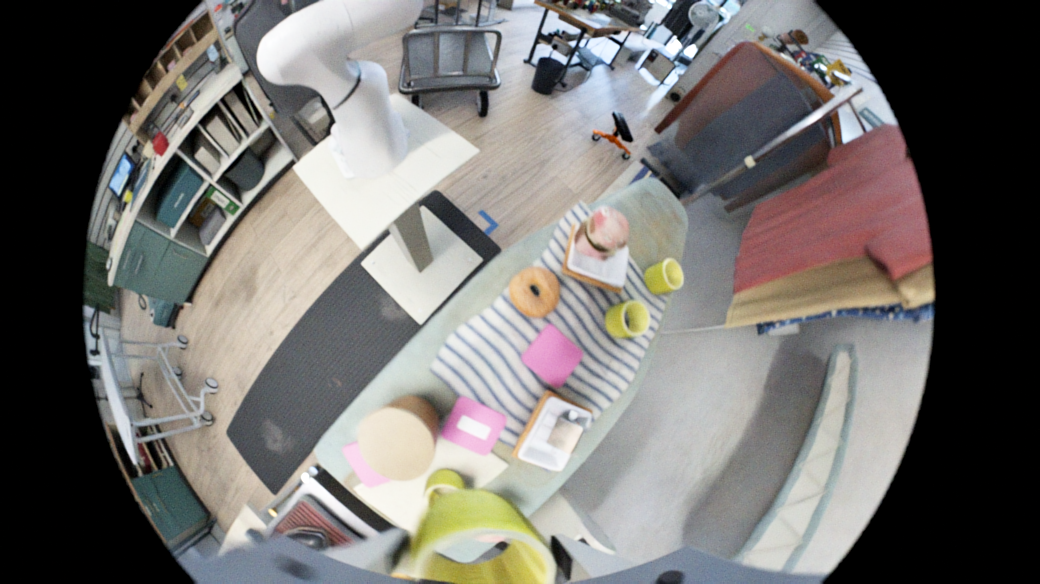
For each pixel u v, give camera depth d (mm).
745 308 368
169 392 670
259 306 1074
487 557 381
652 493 375
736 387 396
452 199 1414
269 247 1140
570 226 495
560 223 493
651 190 570
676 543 234
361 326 1197
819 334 249
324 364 1118
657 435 501
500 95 1645
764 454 231
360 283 1232
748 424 307
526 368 432
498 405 412
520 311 447
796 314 240
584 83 1887
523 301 423
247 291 1064
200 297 939
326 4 111
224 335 971
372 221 462
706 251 912
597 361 459
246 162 861
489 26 1887
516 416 414
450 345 414
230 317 1004
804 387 231
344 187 460
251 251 1103
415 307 1258
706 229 1036
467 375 411
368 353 1182
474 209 1428
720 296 654
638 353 477
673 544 236
